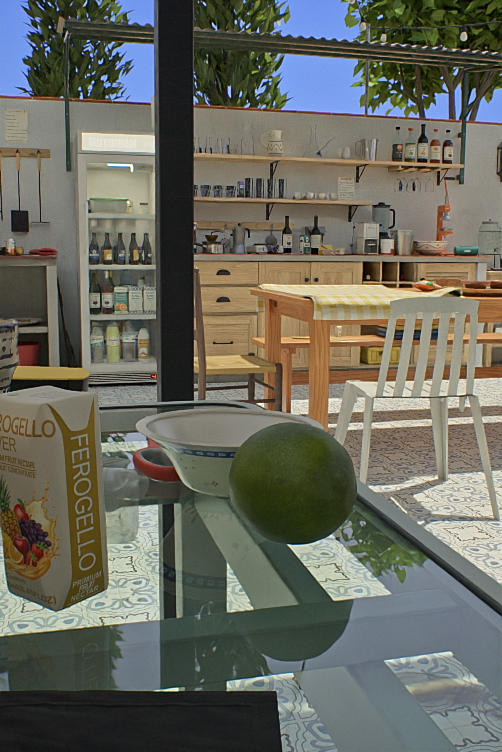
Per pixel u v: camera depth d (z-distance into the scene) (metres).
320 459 0.430
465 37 5.245
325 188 6.223
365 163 6.035
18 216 5.628
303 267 5.666
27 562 0.368
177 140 1.657
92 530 0.374
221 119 5.936
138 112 5.776
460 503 3.003
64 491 0.359
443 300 2.681
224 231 6.046
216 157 5.742
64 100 5.639
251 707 0.293
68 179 5.725
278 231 6.181
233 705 0.294
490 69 5.937
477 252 6.036
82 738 0.272
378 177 6.320
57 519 0.360
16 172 5.628
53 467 0.356
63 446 0.357
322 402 3.377
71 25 4.773
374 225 5.902
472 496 3.090
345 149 6.066
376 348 5.958
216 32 4.997
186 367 1.737
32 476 0.356
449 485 3.235
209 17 7.979
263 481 0.428
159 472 0.577
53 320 5.357
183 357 1.732
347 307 3.216
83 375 0.697
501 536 2.655
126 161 5.216
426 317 2.690
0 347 0.514
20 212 5.627
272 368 3.511
